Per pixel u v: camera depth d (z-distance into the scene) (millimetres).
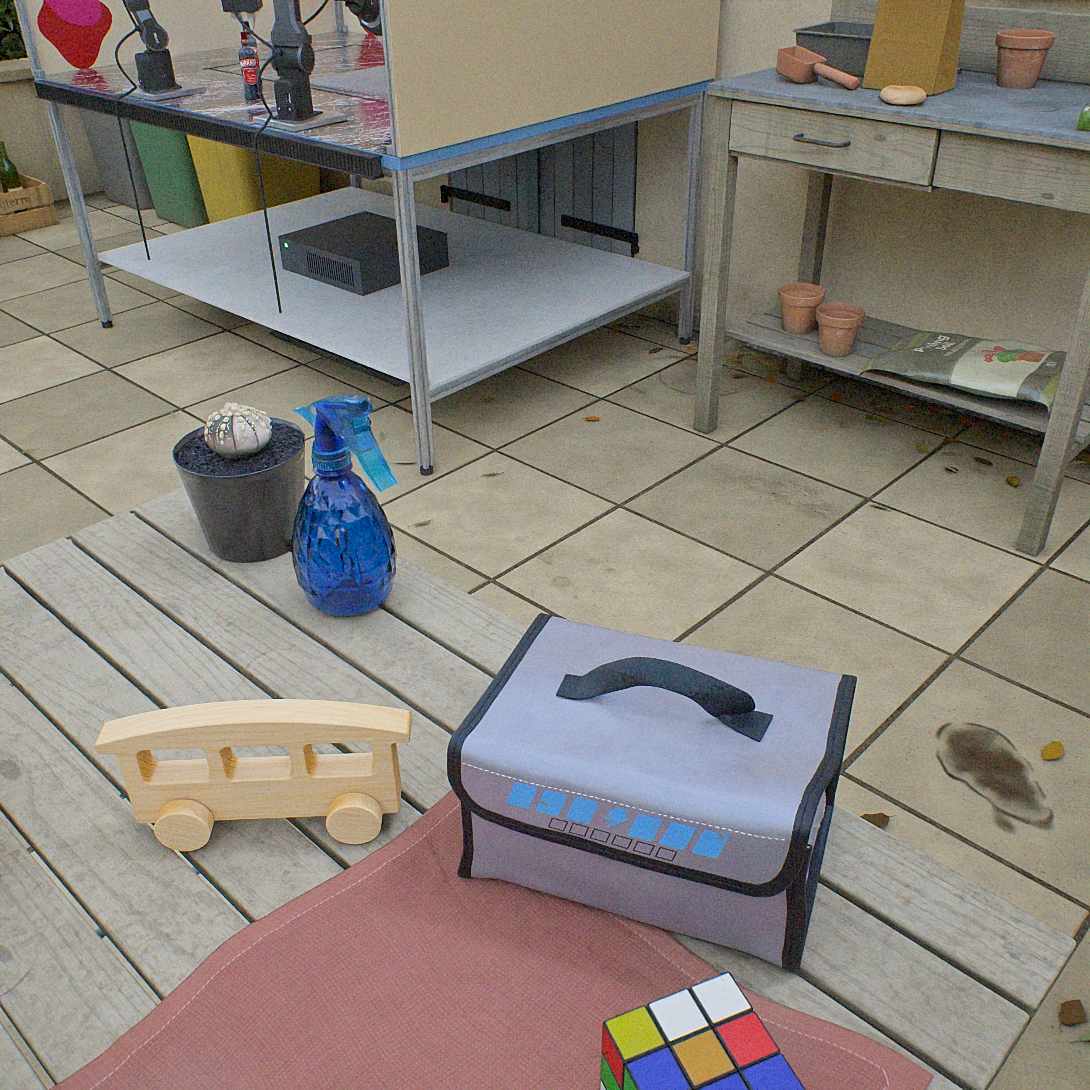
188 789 708
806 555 2315
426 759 791
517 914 673
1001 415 2339
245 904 685
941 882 690
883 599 2175
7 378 3170
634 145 3270
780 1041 598
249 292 3085
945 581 2225
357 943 656
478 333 2795
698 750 627
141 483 2626
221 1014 618
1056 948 647
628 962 643
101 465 2709
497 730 645
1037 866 1605
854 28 2528
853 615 2132
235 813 722
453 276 3172
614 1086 535
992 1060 589
